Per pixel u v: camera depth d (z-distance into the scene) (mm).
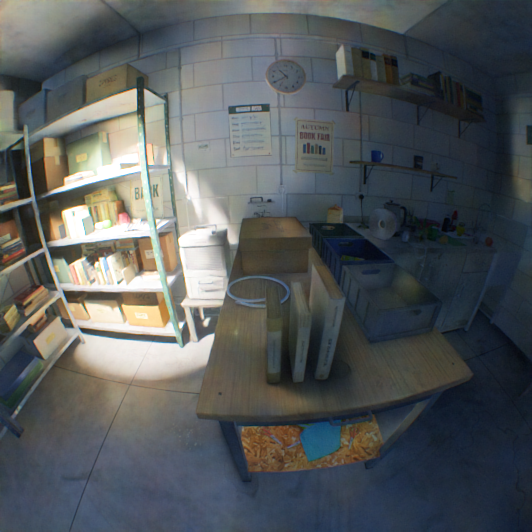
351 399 433
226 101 1378
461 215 1663
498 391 912
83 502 526
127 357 1622
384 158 1518
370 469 792
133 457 874
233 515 643
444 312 1435
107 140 1399
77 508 478
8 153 1011
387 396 421
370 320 600
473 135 1303
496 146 1293
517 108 832
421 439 861
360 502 636
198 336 1900
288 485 787
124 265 1758
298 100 1366
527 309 1124
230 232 1818
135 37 1060
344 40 1101
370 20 932
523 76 567
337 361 546
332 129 1448
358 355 555
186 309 1685
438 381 419
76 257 1692
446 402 1026
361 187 1614
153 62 1196
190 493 736
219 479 824
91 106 992
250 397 464
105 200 1523
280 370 488
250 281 977
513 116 924
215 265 1587
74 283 1586
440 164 1482
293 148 1529
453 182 1538
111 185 1633
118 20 780
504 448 533
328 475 811
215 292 1666
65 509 438
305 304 442
